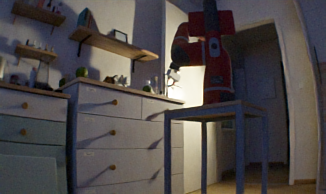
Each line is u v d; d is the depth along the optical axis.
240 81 4.230
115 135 1.144
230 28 1.052
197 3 2.945
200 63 1.094
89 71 1.542
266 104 3.891
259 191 1.827
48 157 0.829
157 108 1.433
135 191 1.188
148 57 1.860
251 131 4.025
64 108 0.933
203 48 1.058
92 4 1.599
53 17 1.207
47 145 0.851
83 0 1.528
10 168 0.666
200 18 1.094
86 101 1.029
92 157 1.010
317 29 1.414
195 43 1.084
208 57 0.996
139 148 1.266
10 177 0.656
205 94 0.958
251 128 4.035
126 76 1.817
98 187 1.003
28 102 0.788
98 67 1.611
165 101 1.505
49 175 0.811
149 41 2.109
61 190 0.845
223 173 2.982
